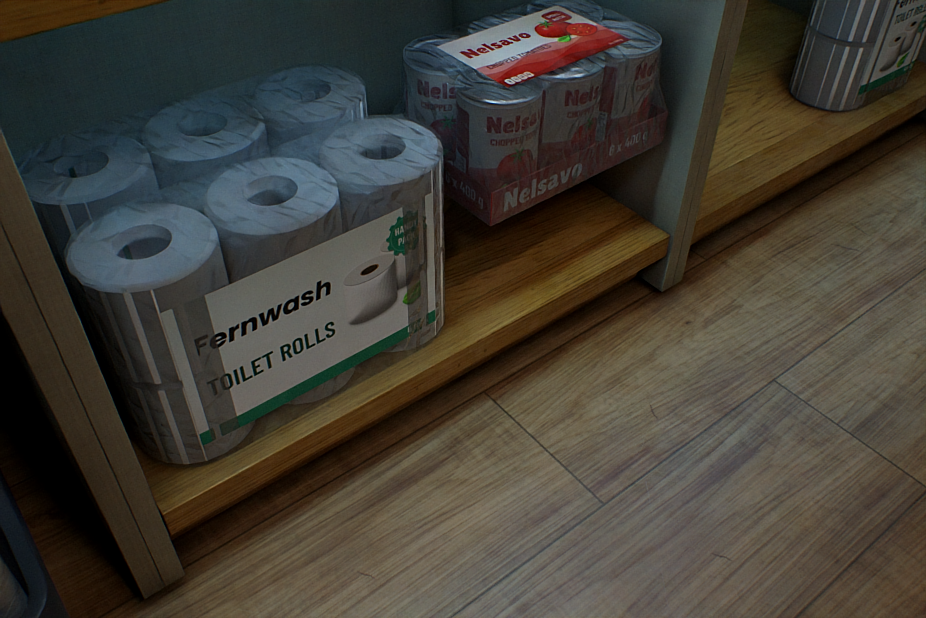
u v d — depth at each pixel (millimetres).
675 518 778
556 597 717
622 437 848
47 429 845
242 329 637
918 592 726
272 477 724
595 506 786
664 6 818
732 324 974
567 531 766
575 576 732
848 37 1083
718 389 898
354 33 1018
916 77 1235
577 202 986
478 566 738
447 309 844
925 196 1175
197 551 745
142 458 701
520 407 875
